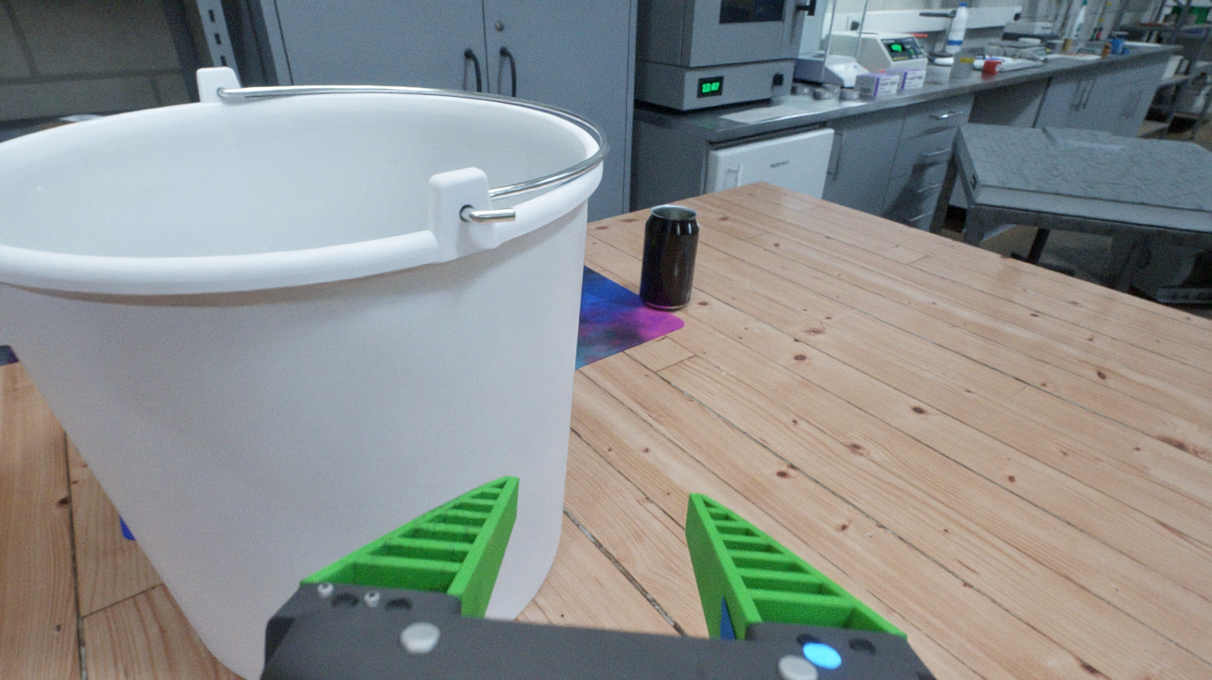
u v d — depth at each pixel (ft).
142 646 1.301
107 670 1.256
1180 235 5.369
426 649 0.303
